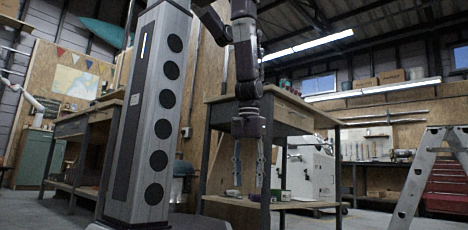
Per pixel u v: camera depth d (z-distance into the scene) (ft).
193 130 7.093
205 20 4.264
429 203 13.922
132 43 17.314
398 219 4.714
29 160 12.077
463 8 15.270
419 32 15.733
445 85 15.888
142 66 2.526
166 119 2.424
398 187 16.408
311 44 17.551
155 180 2.282
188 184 5.374
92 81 16.038
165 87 2.448
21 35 13.922
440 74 16.209
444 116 15.597
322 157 11.832
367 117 18.572
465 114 14.961
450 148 4.505
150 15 2.674
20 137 13.230
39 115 12.634
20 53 13.425
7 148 12.821
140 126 2.314
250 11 2.464
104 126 7.991
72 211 7.040
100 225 2.251
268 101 4.009
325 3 16.617
